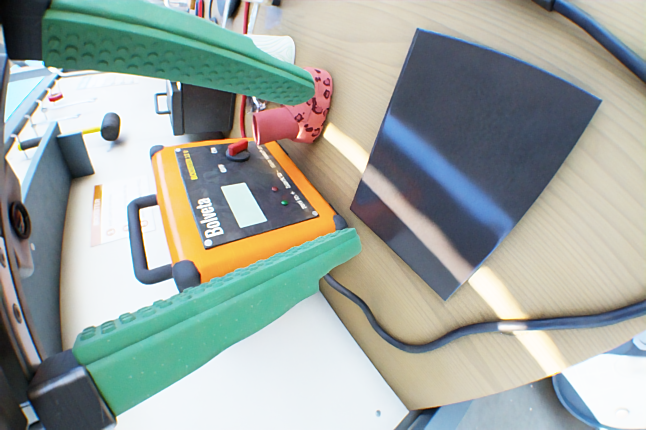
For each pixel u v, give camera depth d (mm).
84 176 420
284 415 286
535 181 147
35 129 405
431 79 188
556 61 116
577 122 114
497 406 405
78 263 301
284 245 270
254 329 52
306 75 93
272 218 282
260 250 251
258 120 280
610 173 109
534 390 455
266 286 58
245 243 247
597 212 122
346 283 387
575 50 103
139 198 293
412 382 319
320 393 325
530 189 151
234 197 284
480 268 208
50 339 190
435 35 170
